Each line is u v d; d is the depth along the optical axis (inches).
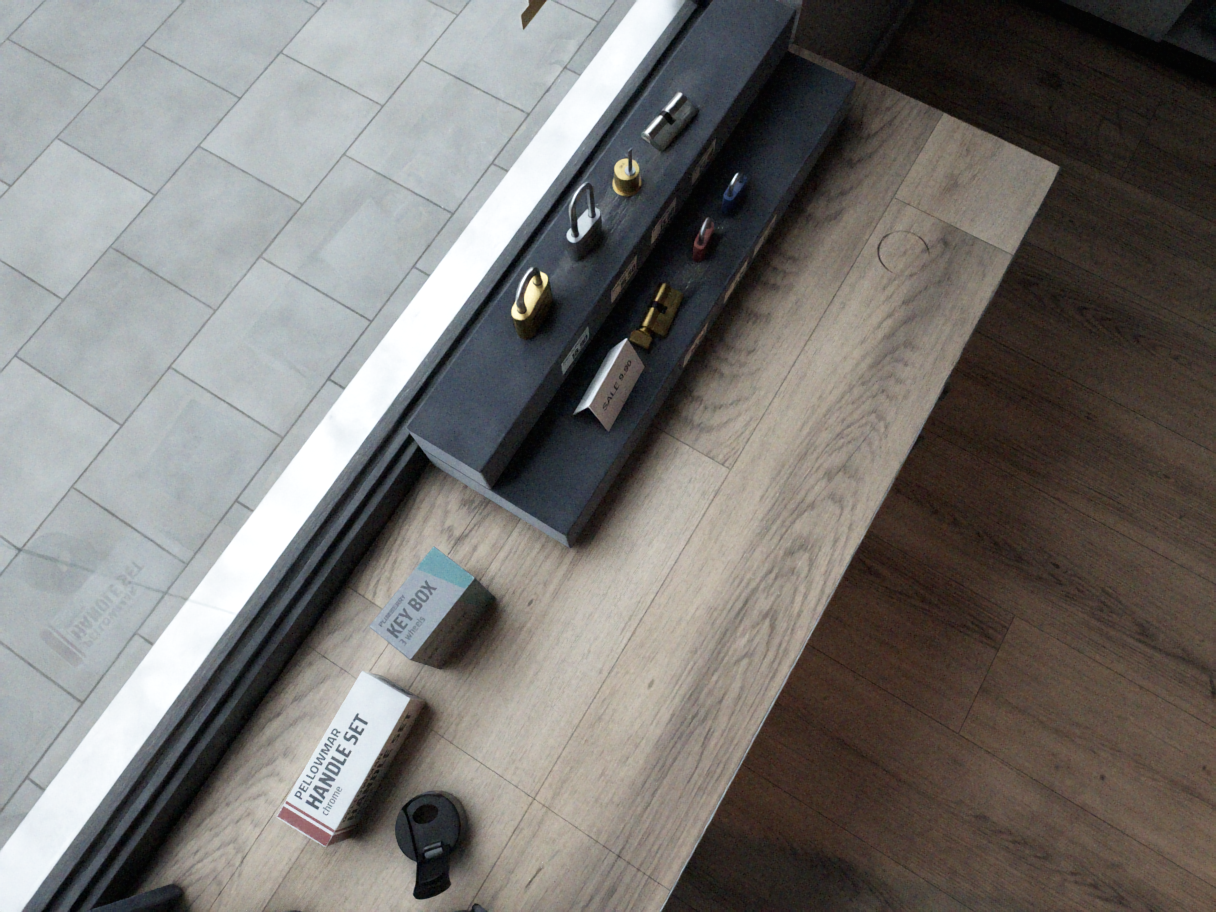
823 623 64.49
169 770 35.91
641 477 41.88
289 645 38.89
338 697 39.14
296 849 37.26
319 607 39.70
